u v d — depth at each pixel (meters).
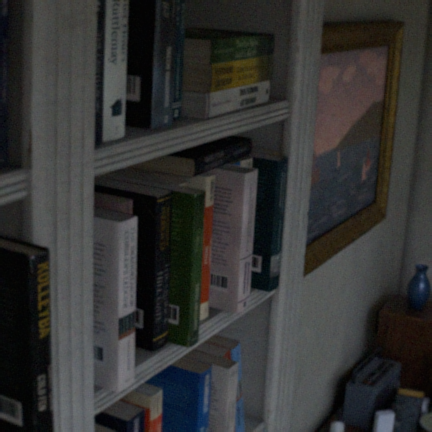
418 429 2.655
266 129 1.260
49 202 0.786
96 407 0.922
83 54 0.786
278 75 1.231
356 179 2.544
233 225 1.133
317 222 2.318
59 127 0.772
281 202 1.220
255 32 1.185
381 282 3.050
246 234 1.139
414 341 2.821
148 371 1.009
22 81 0.734
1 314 0.768
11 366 0.778
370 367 2.787
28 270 0.738
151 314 1.020
